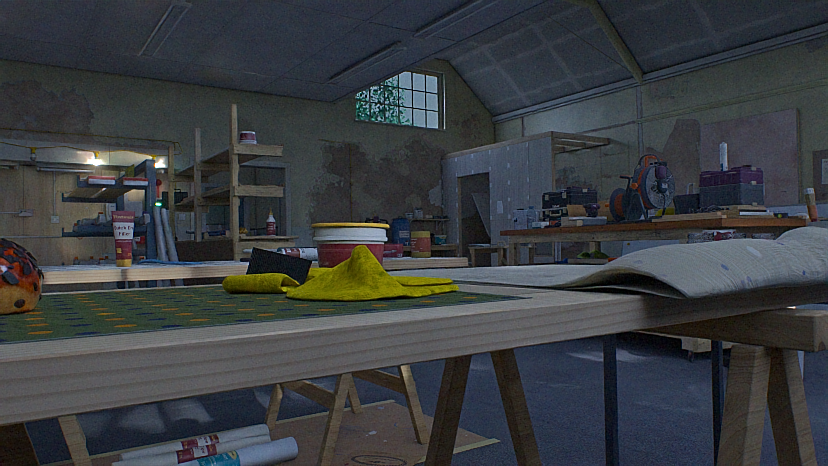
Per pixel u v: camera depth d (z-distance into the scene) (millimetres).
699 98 8395
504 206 9754
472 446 2417
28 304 542
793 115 7324
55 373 327
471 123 11597
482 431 2613
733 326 784
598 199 9841
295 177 9540
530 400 3116
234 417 2905
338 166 9971
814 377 3511
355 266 640
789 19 7272
